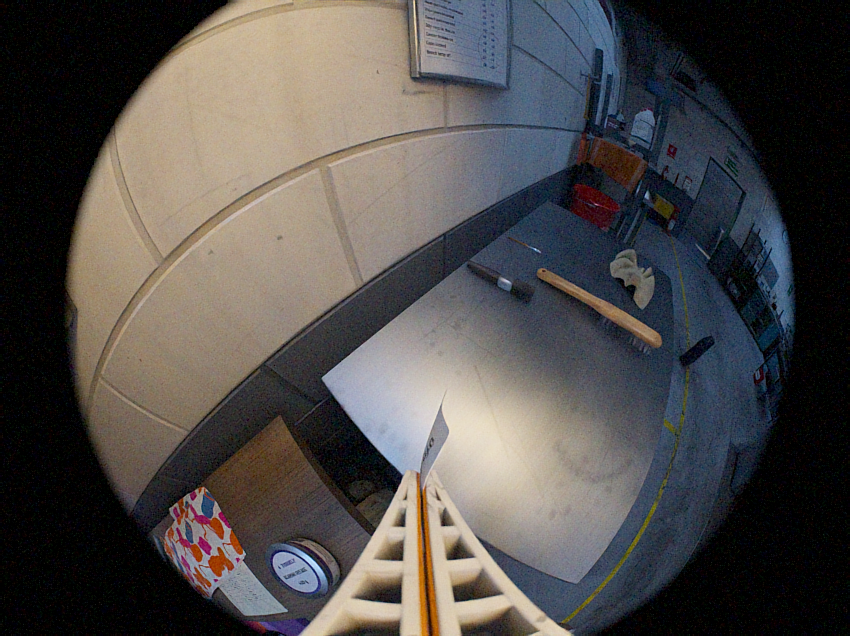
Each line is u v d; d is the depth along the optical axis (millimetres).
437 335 323
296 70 96
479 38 159
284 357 292
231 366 218
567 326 323
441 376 285
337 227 256
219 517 148
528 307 349
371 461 732
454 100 240
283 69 87
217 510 157
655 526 384
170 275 113
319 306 299
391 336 324
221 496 185
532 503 176
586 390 256
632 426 209
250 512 185
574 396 254
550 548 131
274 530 176
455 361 298
